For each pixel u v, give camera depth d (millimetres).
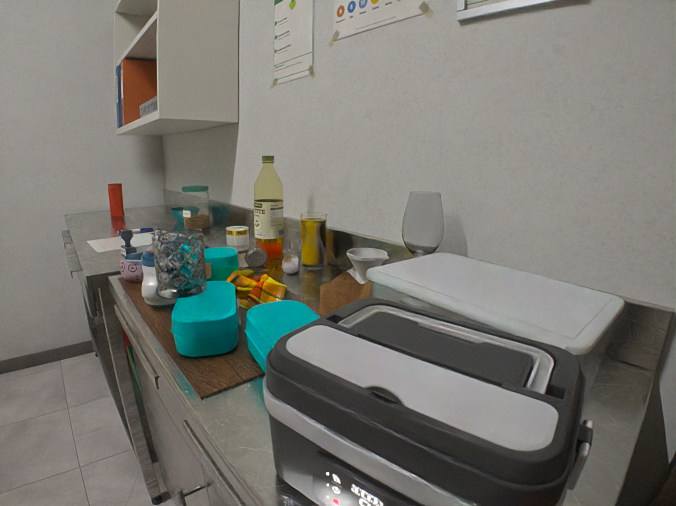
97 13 1701
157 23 1065
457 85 664
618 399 402
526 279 482
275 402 268
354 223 940
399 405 214
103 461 1247
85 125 1809
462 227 706
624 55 444
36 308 1800
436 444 192
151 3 1574
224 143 1452
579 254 545
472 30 619
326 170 993
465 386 230
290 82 1058
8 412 1413
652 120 434
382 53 785
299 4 971
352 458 226
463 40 636
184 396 420
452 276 493
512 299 409
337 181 966
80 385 1711
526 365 255
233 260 827
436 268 529
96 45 1744
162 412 728
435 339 298
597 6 456
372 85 823
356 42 838
